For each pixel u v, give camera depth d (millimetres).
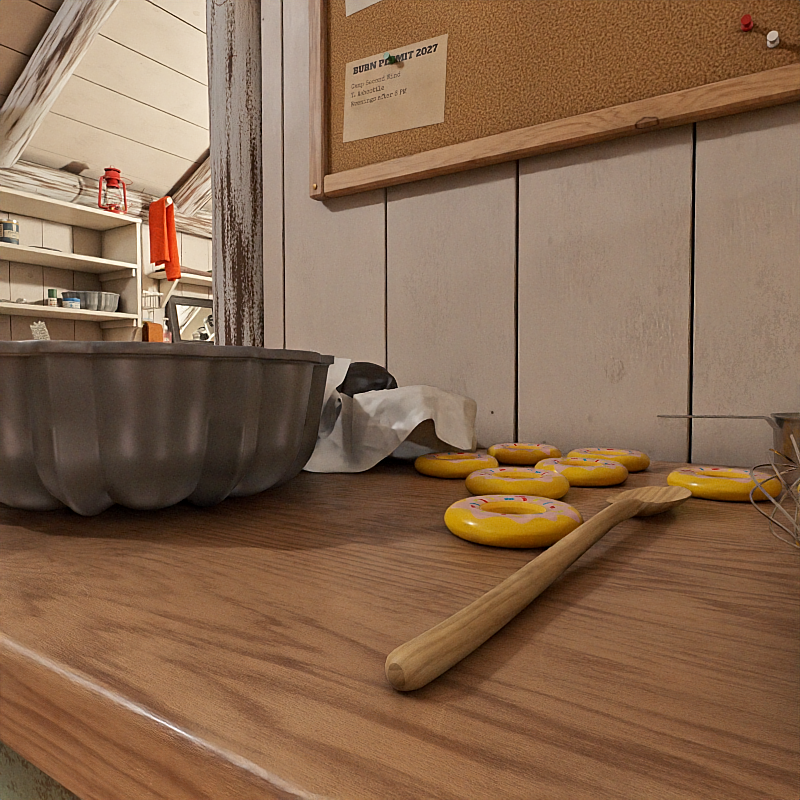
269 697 155
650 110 571
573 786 121
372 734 139
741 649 181
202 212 3592
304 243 845
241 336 892
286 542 301
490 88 671
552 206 649
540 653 179
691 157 574
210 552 283
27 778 227
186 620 204
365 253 788
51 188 2872
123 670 169
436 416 517
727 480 396
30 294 2907
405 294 756
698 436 578
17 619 204
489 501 333
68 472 310
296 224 852
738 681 162
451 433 536
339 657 177
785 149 532
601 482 445
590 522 278
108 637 190
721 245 562
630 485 457
